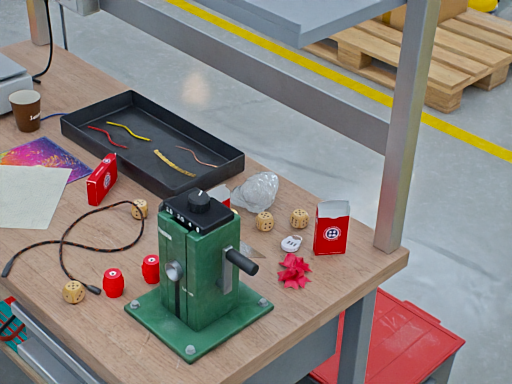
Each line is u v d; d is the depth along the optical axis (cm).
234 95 404.3
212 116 387.4
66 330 149.2
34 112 199.3
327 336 179.8
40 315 154.9
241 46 447.9
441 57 410.6
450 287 296.2
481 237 319.9
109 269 155.5
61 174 187.7
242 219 176.6
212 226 137.8
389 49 416.4
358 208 332.5
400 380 220.2
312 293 158.6
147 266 157.1
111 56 433.1
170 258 144.4
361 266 165.4
